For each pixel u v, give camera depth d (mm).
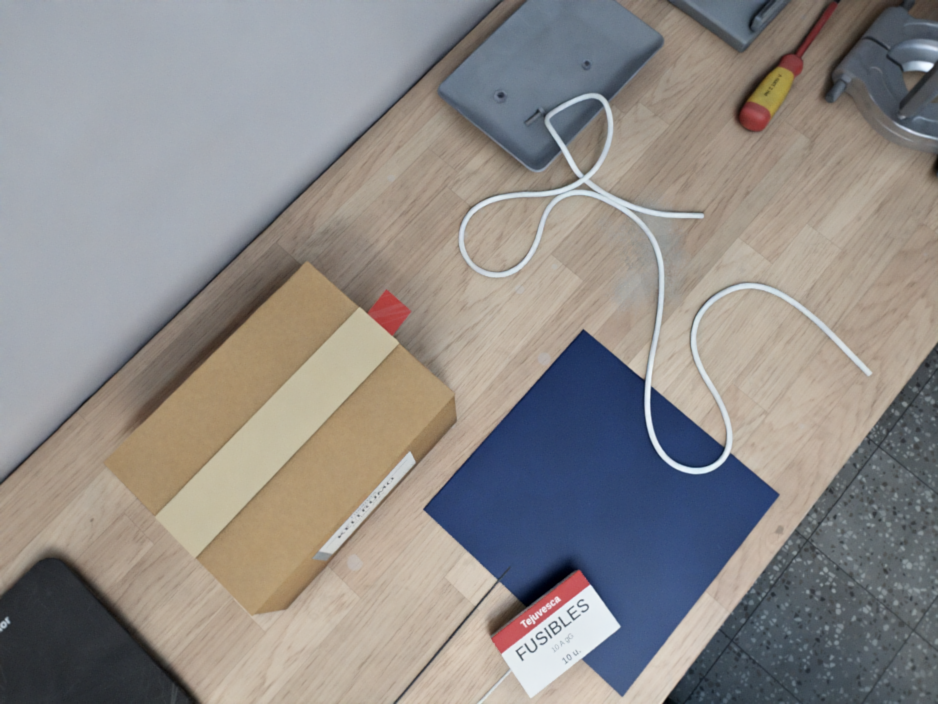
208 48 624
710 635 759
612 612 763
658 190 883
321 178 889
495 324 842
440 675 750
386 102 906
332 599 768
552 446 806
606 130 904
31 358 711
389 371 706
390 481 738
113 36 544
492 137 868
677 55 930
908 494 1661
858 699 1555
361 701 744
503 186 885
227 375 705
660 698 744
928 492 1662
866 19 942
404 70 889
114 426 814
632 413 815
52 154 572
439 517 787
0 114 515
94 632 744
